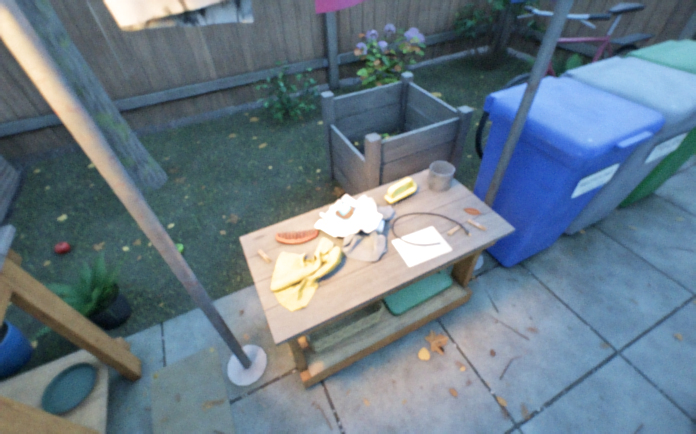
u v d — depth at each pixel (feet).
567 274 5.728
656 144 4.726
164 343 5.074
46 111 8.572
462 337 4.975
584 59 11.335
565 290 5.500
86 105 6.210
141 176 7.488
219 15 2.365
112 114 6.588
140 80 9.087
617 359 4.668
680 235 6.277
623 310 5.204
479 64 12.322
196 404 4.423
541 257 6.013
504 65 12.757
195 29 8.924
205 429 4.207
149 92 9.371
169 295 5.686
